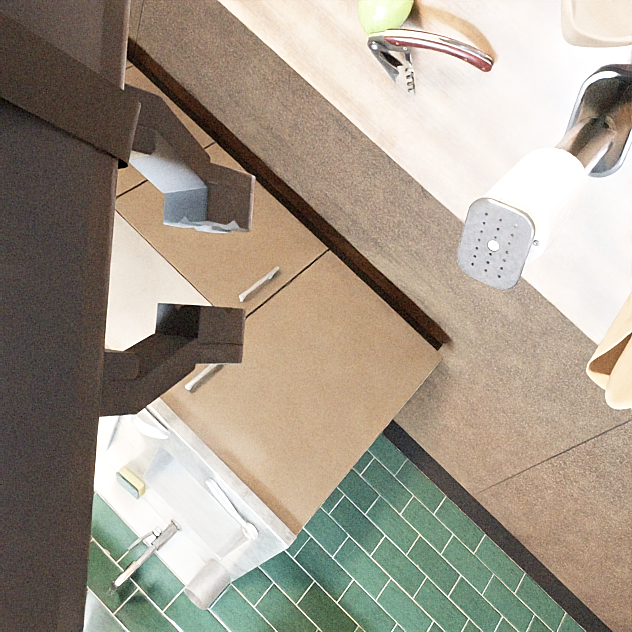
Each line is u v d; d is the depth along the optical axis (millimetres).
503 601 2355
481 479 2439
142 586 1959
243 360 1788
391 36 596
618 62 534
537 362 1968
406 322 2065
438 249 1964
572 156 469
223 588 1945
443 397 2318
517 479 2314
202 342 160
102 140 126
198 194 162
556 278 681
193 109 2297
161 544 1950
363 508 2340
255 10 730
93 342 128
